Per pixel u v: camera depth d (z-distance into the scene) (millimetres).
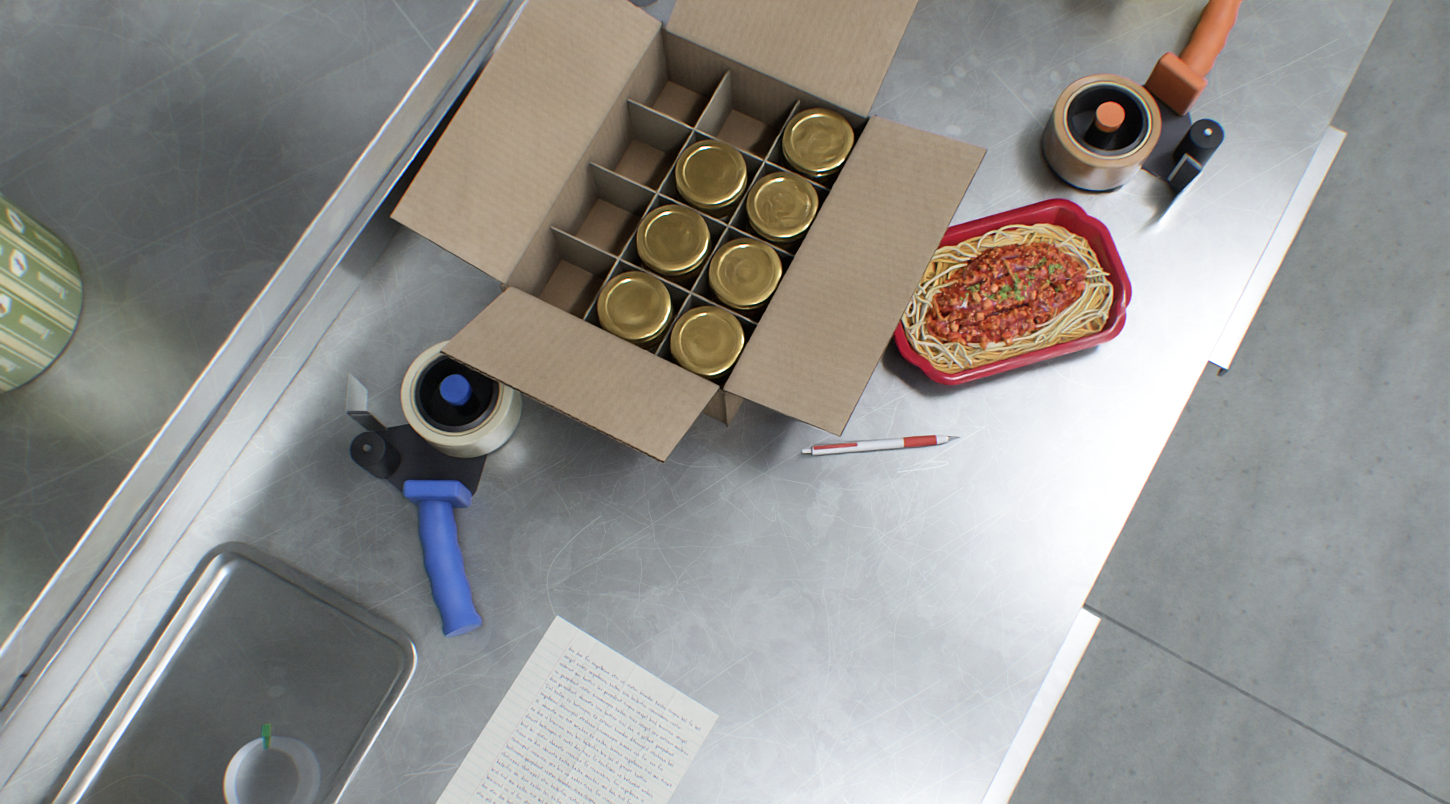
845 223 1075
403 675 1066
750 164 1145
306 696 1084
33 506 604
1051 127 1173
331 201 645
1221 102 1223
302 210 643
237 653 1095
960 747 1062
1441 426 2028
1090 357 1155
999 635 1087
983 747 1062
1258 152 1207
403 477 1137
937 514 1118
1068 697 1925
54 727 1086
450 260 1197
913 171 1077
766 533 1117
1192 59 1189
